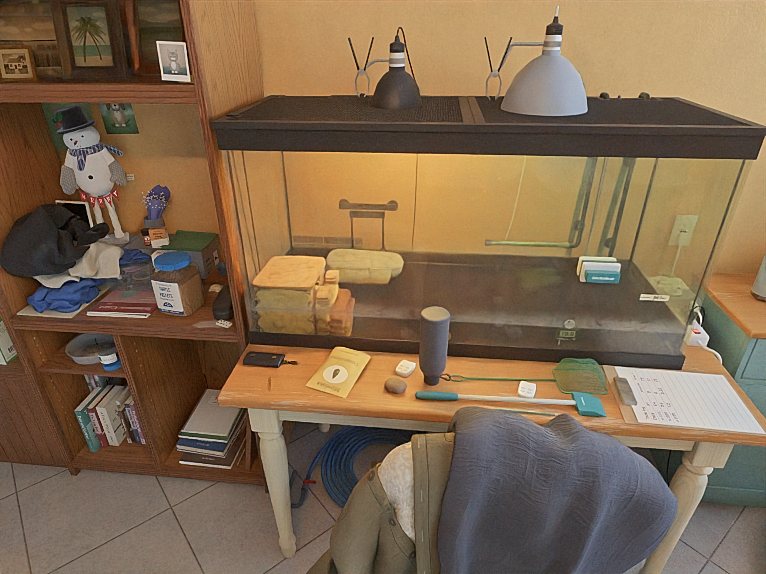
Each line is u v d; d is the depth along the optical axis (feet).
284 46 5.284
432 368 4.146
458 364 4.565
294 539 5.472
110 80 4.340
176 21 4.585
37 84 4.130
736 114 5.105
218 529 5.858
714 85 5.003
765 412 5.252
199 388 7.303
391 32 5.104
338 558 3.272
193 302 5.416
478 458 2.890
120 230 6.244
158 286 5.240
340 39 5.190
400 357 4.667
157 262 5.184
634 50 4.936
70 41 4.245
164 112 5.770
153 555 5.580
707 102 5.083
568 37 4.947
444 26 5.024
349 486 6.320
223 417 6.700
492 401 4.120
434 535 3.225
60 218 5.453
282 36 5.239
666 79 5.026
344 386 4.257
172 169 6.098
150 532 5.832
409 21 5.038
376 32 5.120
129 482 6.468
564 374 4.423
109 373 5.751
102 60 4.328
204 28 3.949
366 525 3.224
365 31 5.127
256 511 6.068
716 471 5.718
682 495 4.367
